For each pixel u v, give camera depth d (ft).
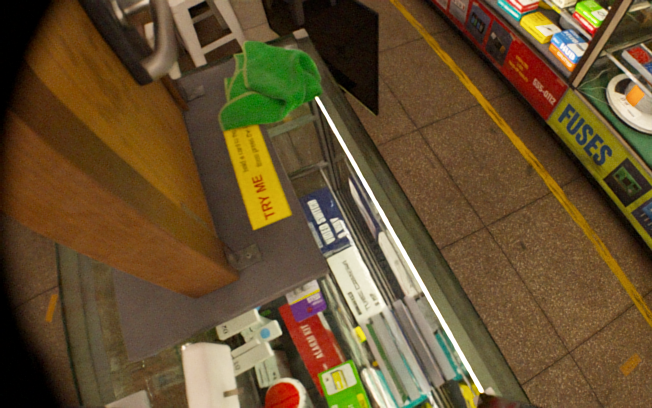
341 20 4.460
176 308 1.247
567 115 4.904
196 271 1.078
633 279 4.458
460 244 4.693
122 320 1.219
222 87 1.752
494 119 5.678
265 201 1.452
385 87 5.988
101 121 0.764
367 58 4.602
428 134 5.532
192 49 5.577
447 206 4.953
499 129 5.588
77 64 0.724
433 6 6.985
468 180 5.150
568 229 4.797
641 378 3.874
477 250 4.656
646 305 4.292
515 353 4.061
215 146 1.581
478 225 4.821
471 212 4.912
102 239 0.726
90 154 0.605
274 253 1.350
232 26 5.765
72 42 0.723
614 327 4.175
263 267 1.325
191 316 1.235
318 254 1.350
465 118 5.686
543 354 4.049
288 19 5.623
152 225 0.778
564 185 5.122
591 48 4.035
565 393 3.838
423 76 6.114
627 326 4.175
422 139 5.487
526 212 4.916
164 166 1.096
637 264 4.554
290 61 1.802
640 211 4.356
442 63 6.270
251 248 1.350
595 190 5.087
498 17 5.308
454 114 5.723
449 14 6.454
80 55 0.753
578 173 5.221
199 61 5.817
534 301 4.345
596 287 4.417
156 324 1.218
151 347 1.179
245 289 1.285
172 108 1.492
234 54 1.896
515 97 5.911
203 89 1.736
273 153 1.564
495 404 0.985
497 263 4.574
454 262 4.579
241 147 1.577
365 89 5.212
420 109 5.767
